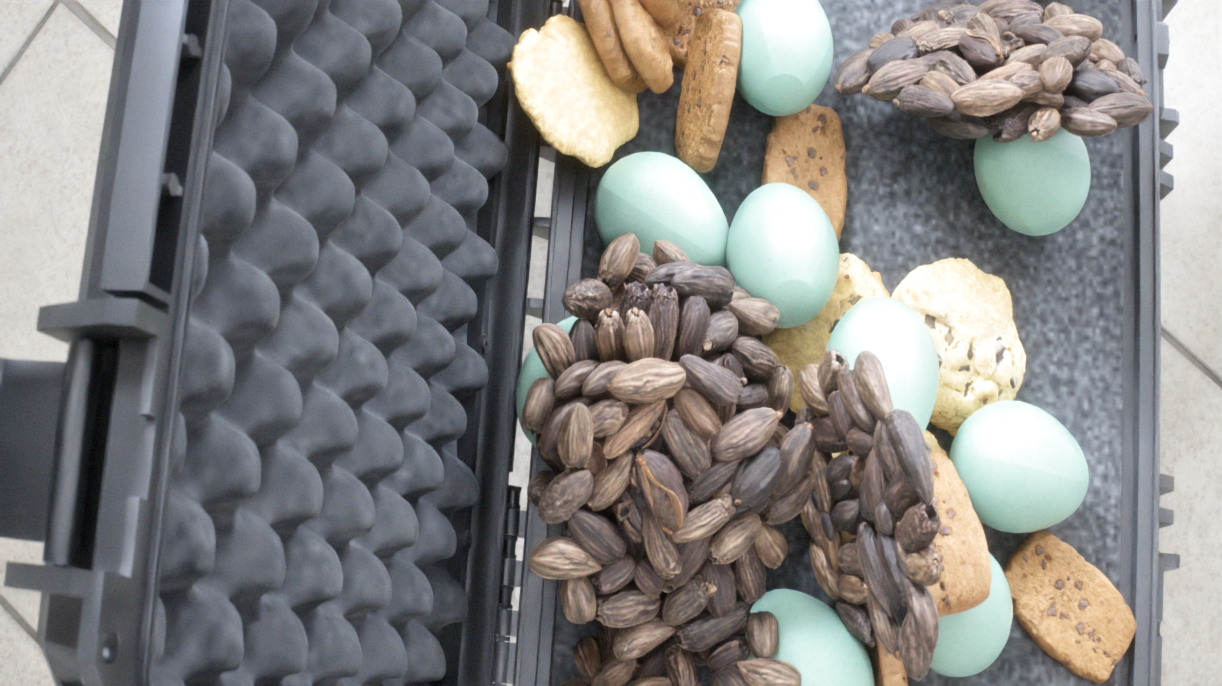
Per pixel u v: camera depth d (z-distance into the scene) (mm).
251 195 462
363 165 568
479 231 744
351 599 585
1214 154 924
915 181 775
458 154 720
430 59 628
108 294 425
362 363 577
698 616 673
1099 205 771
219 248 472
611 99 749
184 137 413
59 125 937
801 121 767
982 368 729
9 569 394
